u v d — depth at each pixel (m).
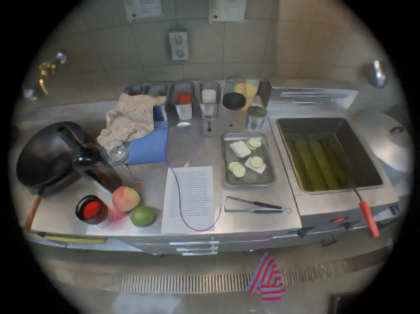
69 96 0.936
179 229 0.537
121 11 0.634
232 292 1.094
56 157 0.794
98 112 0.953
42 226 0.579
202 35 0.741
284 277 1.201
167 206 0.581
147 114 0.736
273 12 0.668
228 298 1.073
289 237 0.852
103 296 1.056
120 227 0.539
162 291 1.106
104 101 0.902
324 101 0.818
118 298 1.057
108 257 1.214
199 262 1.209
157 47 0.772
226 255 1.235
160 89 0.846
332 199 0.586
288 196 0.597
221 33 0.738
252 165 0.647
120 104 0.731
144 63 0.829
